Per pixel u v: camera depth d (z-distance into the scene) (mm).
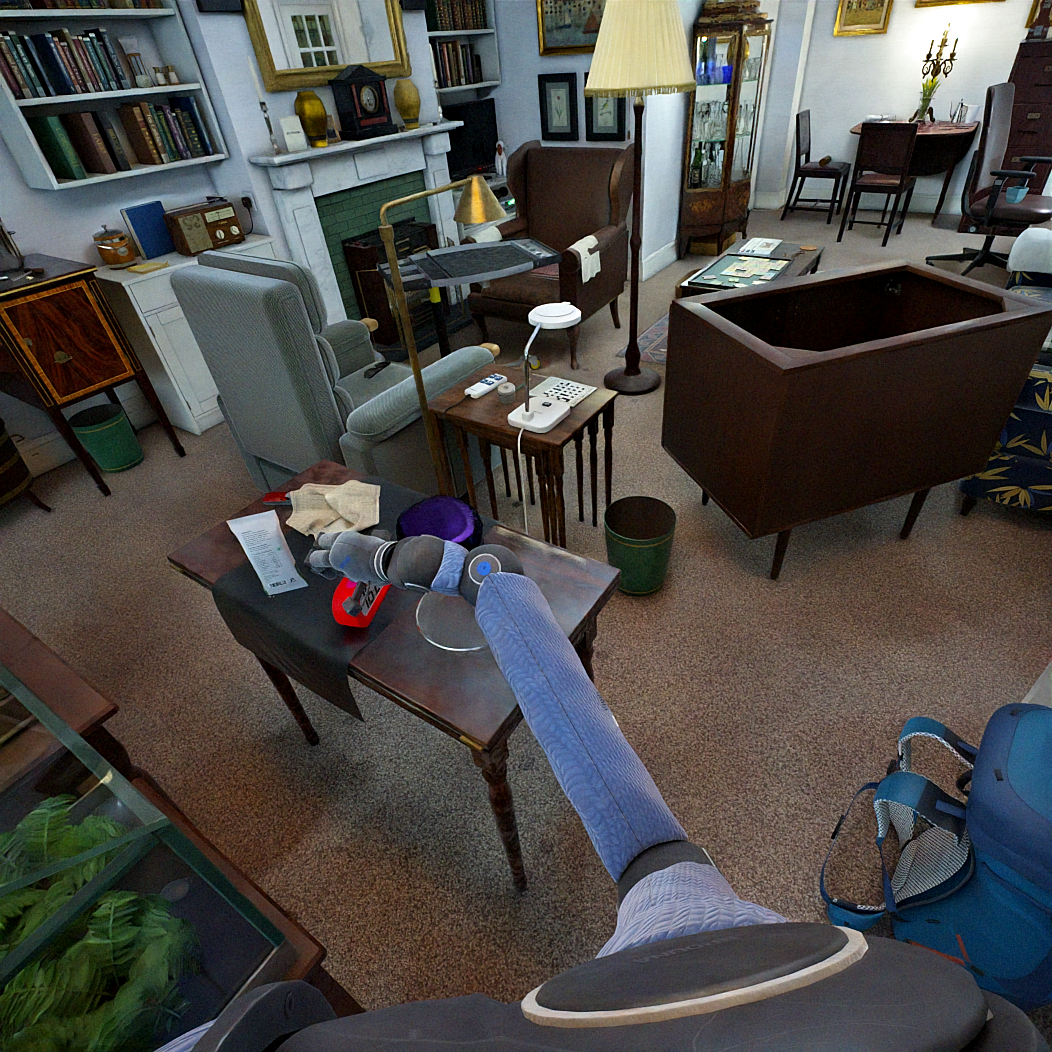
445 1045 123
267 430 2066
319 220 3352
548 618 741
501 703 918
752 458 1734
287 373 1794
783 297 2031
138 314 2773
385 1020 136
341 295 3683
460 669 973
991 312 1868
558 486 1879
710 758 1604
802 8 5328
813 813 1477
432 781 1601
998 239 5039
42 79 2428
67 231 2783
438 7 3854
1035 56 4657
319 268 3433
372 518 1292
